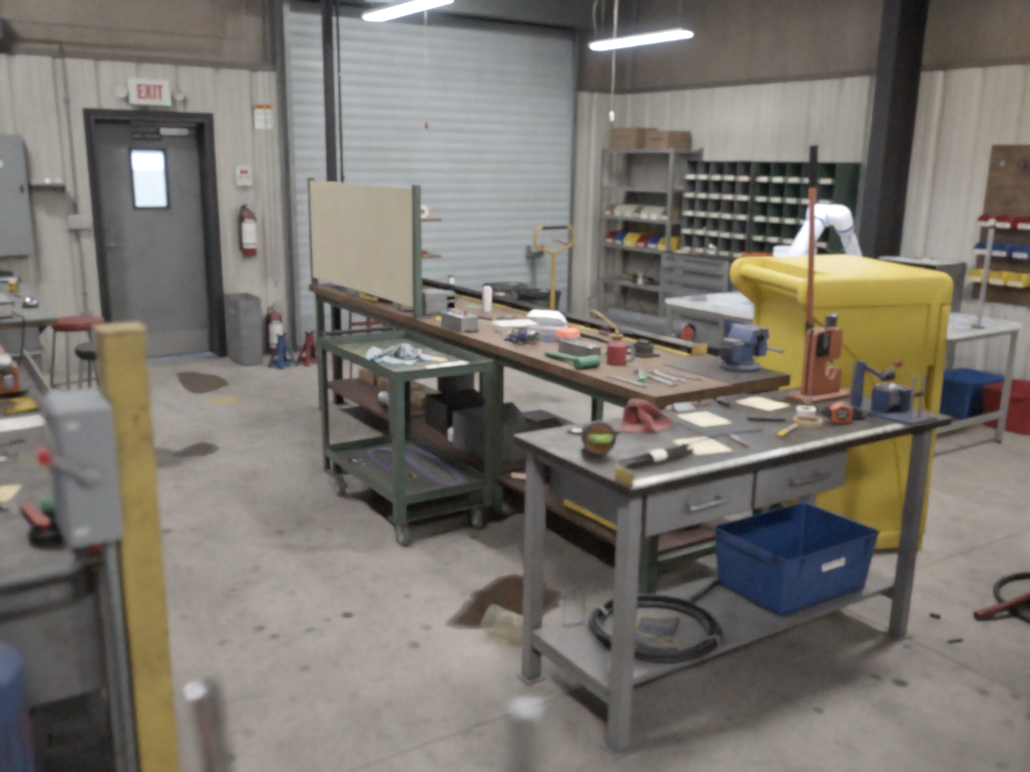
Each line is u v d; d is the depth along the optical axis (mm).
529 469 3068
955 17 7017
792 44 8285
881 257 7283
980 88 6829
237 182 8053
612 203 10364
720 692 3190
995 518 4817
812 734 2964
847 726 3009
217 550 4267
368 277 5596
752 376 3853
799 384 4367
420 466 4776
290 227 8374
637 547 2699
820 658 3421
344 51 8337
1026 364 6775
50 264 7440
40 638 2172
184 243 8152
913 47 7174
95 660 2253
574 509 4184
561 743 2896
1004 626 3684
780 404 3502
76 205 7426
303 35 8119
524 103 9441
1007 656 3458
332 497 4955
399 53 8622
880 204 7357
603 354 4262
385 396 5872
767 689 3213
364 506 4835
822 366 3557
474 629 3589
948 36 7086
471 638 3521
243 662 3328
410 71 8707
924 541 4506
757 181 8309
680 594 3463
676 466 2770
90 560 2112
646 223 10029
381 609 3735
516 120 9421
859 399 3444
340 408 6713
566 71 9635
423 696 3136
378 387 6425
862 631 3625
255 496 4951
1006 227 6596
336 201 5870
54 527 2271
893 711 3097
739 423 3230
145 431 1858
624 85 10250
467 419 4977
